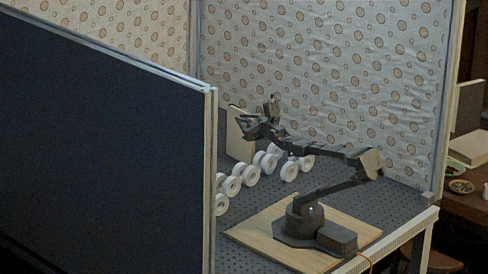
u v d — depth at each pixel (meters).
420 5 3.413
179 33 4.134
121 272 2.945
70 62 2.786
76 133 2.872
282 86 3.957
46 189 3.070
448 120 3.470
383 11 3.524
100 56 2.689
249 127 3.317
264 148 3.918
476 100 4.271
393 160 3.708
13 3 3.456
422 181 3.649
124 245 2.891
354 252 3.263
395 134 3.663
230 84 4.144
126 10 3.871
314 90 3.854
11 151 3.137
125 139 2.730
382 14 3.531
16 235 3.282
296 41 3.835
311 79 3.847
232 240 3.344
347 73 3.721
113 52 2.676
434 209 3.558
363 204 3.570
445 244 4.050
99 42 2.735
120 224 2.871
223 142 3.951
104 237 2.945
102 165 2.837
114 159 2.791
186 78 2.541
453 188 3.846
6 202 3.257
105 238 2.943
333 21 3.687
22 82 2.975
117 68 2.657
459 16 3.306
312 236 3.312
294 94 3.929
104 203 2.890
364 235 3.363
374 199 3.609
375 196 3.621
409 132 3.618
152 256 2.818
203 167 2.555
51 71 2.859
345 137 3.827
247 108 4.123
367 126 3.739
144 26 3.972
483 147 4.084
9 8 2.958
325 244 3.268
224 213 3.491
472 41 5.831
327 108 3.840
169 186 2.669
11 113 3.068
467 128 4.310
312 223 3.292
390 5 3.496
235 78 4.114
